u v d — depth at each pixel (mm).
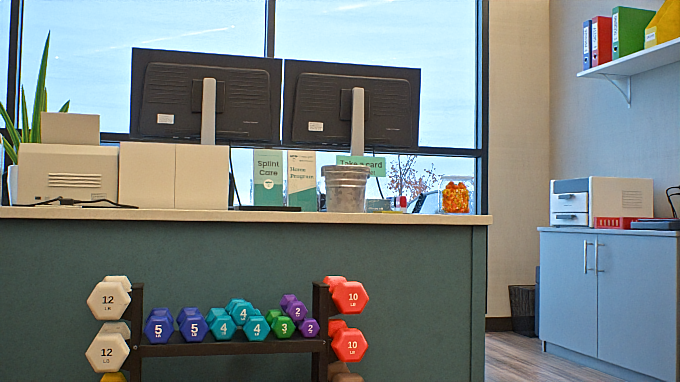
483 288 2159
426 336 2113
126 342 1751
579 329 3470
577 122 4362
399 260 2100
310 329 1756
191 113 2405
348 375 1751
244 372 1969
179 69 2386
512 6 4653
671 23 3302
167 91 2379
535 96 4672
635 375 3083
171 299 1925
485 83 4585
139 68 2369
